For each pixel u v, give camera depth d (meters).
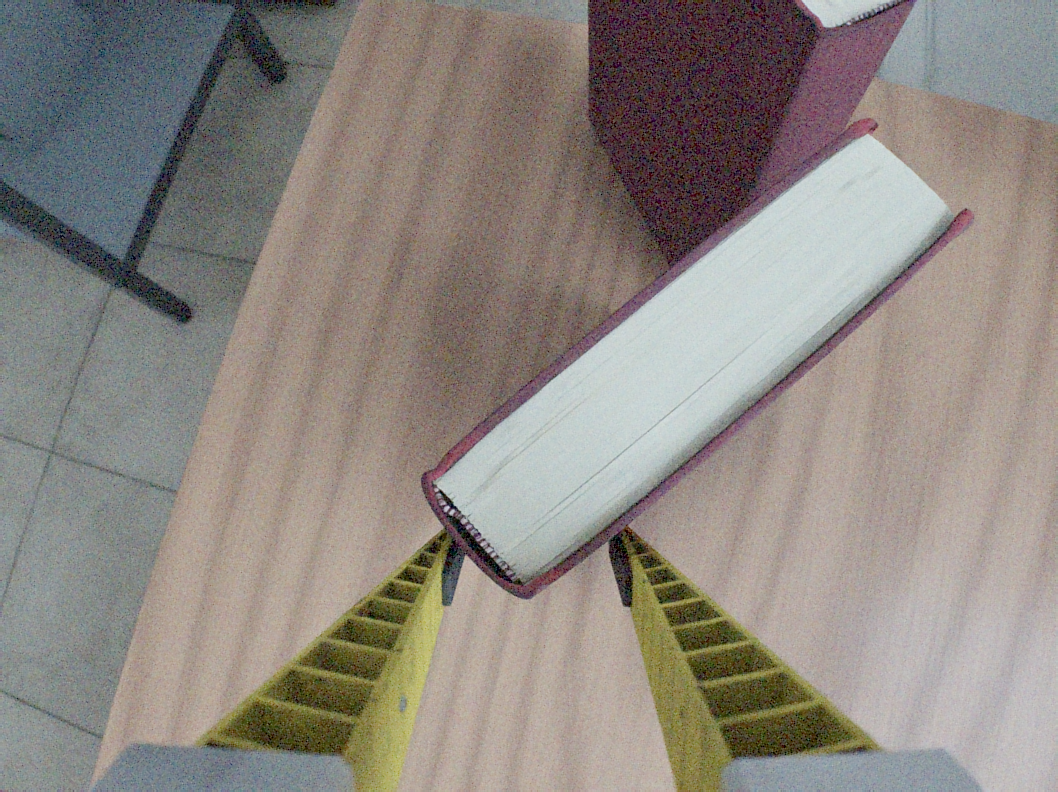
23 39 1.019
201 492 0.394
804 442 0.367
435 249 0.413
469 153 0.425
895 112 0.405
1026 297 0.372
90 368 1.267
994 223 0.384
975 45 0.840
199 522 0.390
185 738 0.364
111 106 1.119
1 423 1.263
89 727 1.117
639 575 0.139
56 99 1.121
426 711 0.356
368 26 0.456
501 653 0.359
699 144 0.279
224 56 1.165
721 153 0.263
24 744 1.121
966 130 0.398
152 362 1.256
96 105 1.124
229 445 0.399
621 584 0.152
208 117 1.368
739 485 0.366
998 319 0.371
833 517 0.357
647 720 0.344
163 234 1.316
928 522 0.352
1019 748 0.321
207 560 0.385
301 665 0.101
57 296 1.311
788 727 0.085
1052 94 0.636
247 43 1.250
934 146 0.398
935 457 0.358
